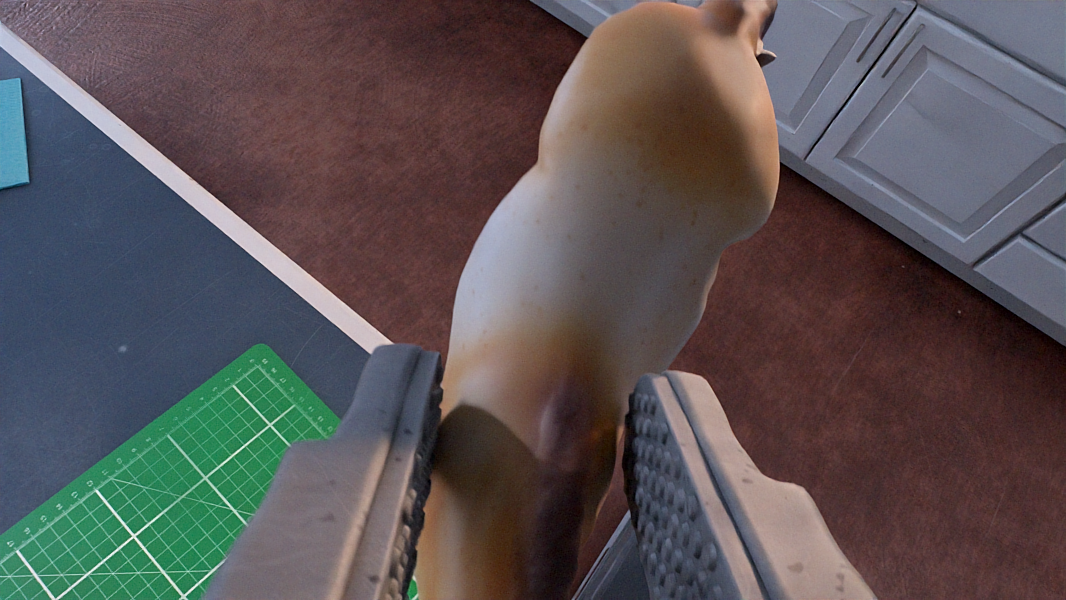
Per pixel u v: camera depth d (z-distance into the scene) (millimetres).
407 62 1800
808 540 75
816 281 1640
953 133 1385
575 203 121
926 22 1274
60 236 490
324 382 466
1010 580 1352
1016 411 1543
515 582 95
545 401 113
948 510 1405
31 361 445
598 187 120
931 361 1576
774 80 1562
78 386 442
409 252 1523
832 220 1741
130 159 530
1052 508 1440
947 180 1462
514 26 1924
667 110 120
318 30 1812
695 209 121
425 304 1466
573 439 109
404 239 1537
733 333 1538
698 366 1486
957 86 1318
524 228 125
